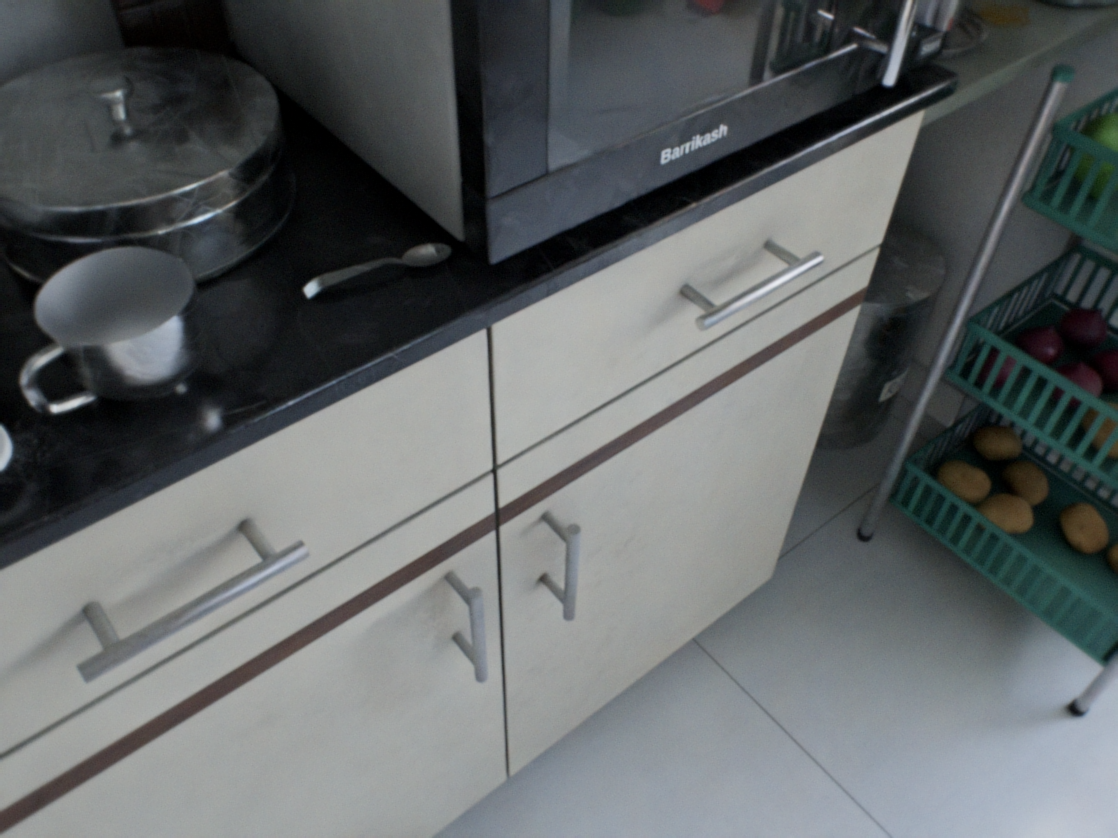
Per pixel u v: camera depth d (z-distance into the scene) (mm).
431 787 1025
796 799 1246
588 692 1164
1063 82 958
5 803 601
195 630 620
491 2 472
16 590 507
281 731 762
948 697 1349
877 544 1526
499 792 1243
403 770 954
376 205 652
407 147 601
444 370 626
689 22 583
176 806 729
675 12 570
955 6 704
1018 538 1423
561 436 770
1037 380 1265
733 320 840
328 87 654
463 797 1103
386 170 641
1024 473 1448
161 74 628
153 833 730
